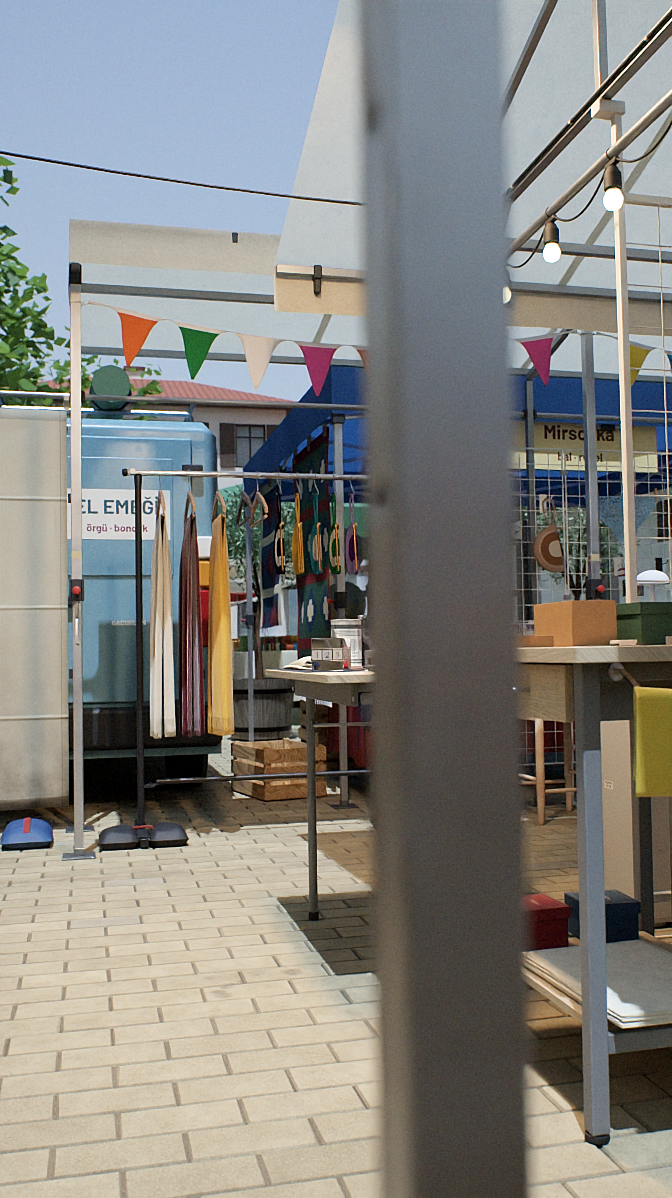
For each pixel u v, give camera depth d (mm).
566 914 1977
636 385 5410
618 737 2874
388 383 260
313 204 3354
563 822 4421
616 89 2381
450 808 252
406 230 256
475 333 259
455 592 255
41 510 4457
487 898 253
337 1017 2115
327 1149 1551
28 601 4425
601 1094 1552
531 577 4978
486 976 252
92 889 3310
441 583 254
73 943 2688
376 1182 1451
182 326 4029
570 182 3354
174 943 2676
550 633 2060
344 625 2839
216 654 4214
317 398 5327
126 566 4949
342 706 4977
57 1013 2165
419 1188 246
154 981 2383
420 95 259
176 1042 1990
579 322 3886
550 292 3840
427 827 250
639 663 1604
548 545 4866
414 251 256
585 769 1570
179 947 2639
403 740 251
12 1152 1561
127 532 4956
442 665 253
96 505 4927
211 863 3691
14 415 4439
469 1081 250
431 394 256
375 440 272
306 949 2604
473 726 254
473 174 261
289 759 5236
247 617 7800
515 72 2900
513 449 260
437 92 260
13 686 4392
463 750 253
